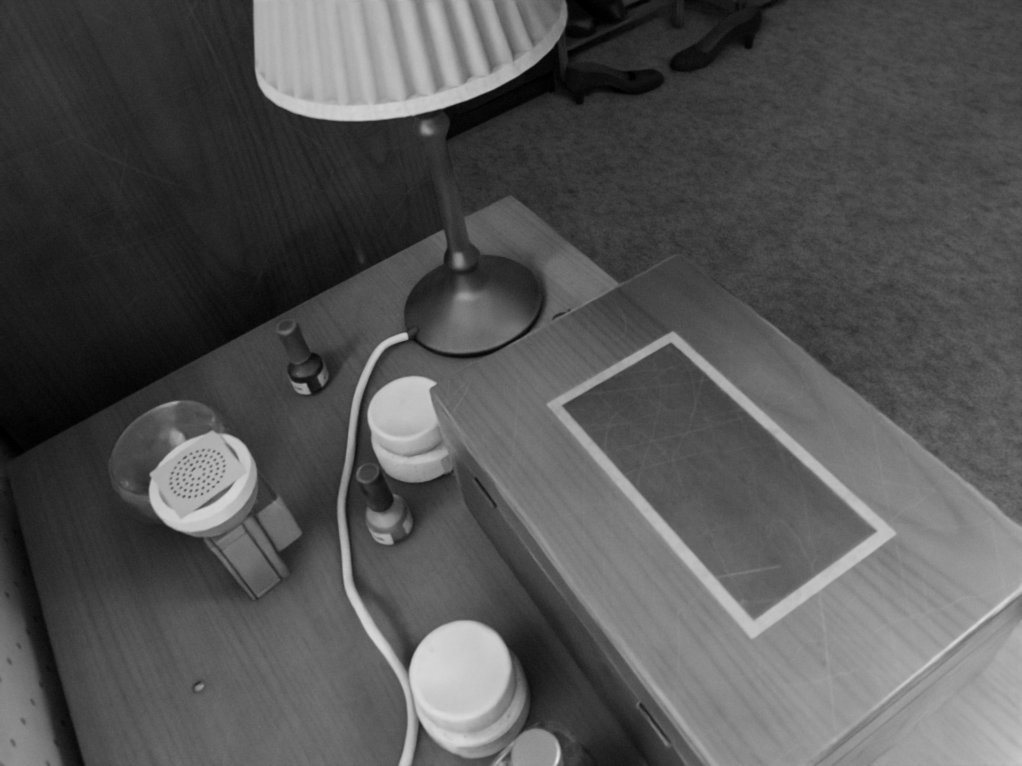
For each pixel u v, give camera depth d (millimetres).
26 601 630
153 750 509
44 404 740
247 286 790
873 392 1506
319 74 479
